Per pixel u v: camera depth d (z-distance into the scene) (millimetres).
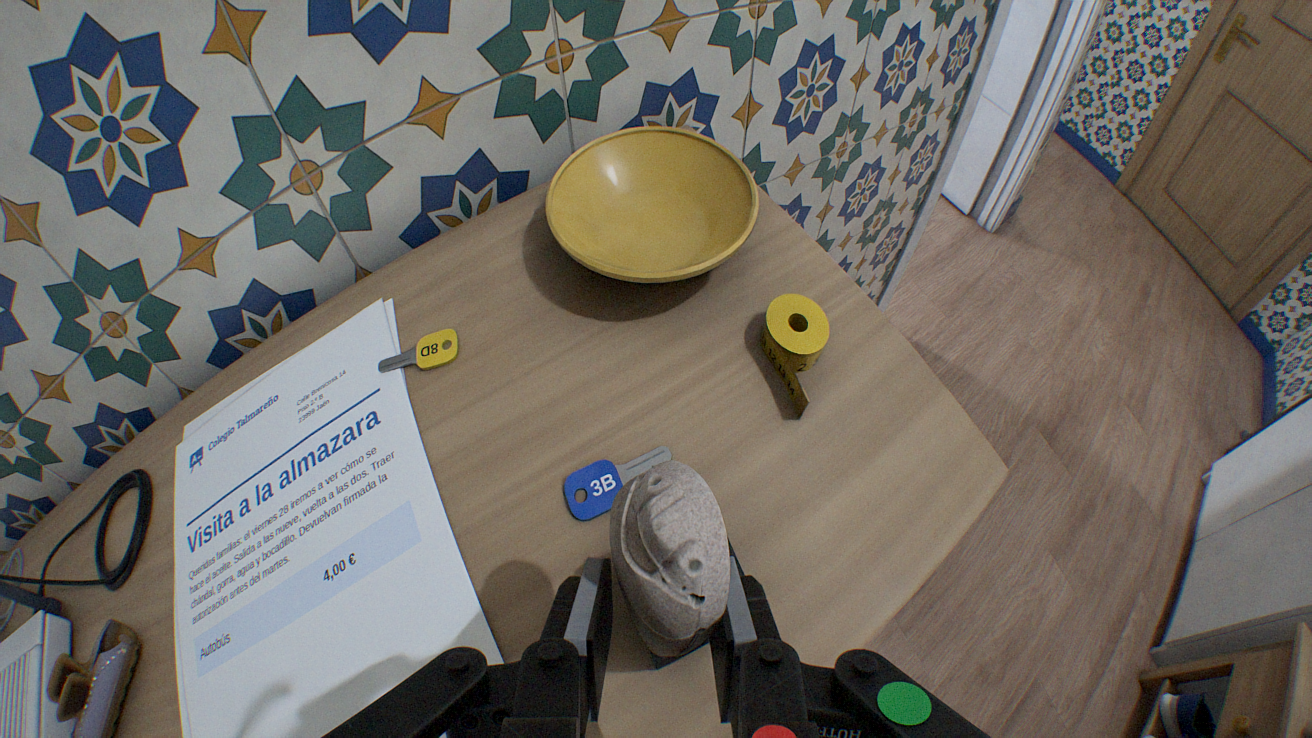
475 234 319
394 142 273
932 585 830
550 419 236
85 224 163
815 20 373
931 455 203
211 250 236
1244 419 772
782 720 61
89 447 237
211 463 235
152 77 151
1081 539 788
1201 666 388
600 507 207
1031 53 913
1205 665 379
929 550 179
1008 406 1021
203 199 214
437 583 194
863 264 840
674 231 294
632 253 286
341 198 276
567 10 272
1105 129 1479
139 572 194
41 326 165
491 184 337
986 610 772
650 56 328
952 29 477
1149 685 519
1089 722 558
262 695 162
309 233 277
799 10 357
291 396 257
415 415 244
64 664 118
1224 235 971
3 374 152
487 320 275
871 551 184
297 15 186
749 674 73
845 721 64
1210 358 943
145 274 211
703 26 329
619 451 224
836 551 187
